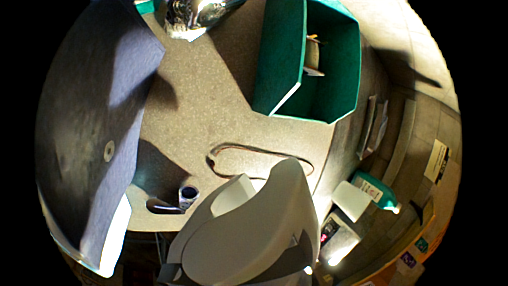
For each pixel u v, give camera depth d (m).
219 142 0.153
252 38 0.115
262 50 0.117
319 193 0.313
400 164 0.350
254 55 0.125
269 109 0.113
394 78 0.284
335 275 0.622
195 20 0.059
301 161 0.223
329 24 0.105
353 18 0.067
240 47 0.116
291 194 0.057
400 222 0.290
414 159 0.274
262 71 0.120
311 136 0.208
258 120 0.160
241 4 0.063
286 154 0.201
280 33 0.084
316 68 0.117
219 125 0.145
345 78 0.119
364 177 0.354
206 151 0.151
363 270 0.375
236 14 0.095
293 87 0.081
